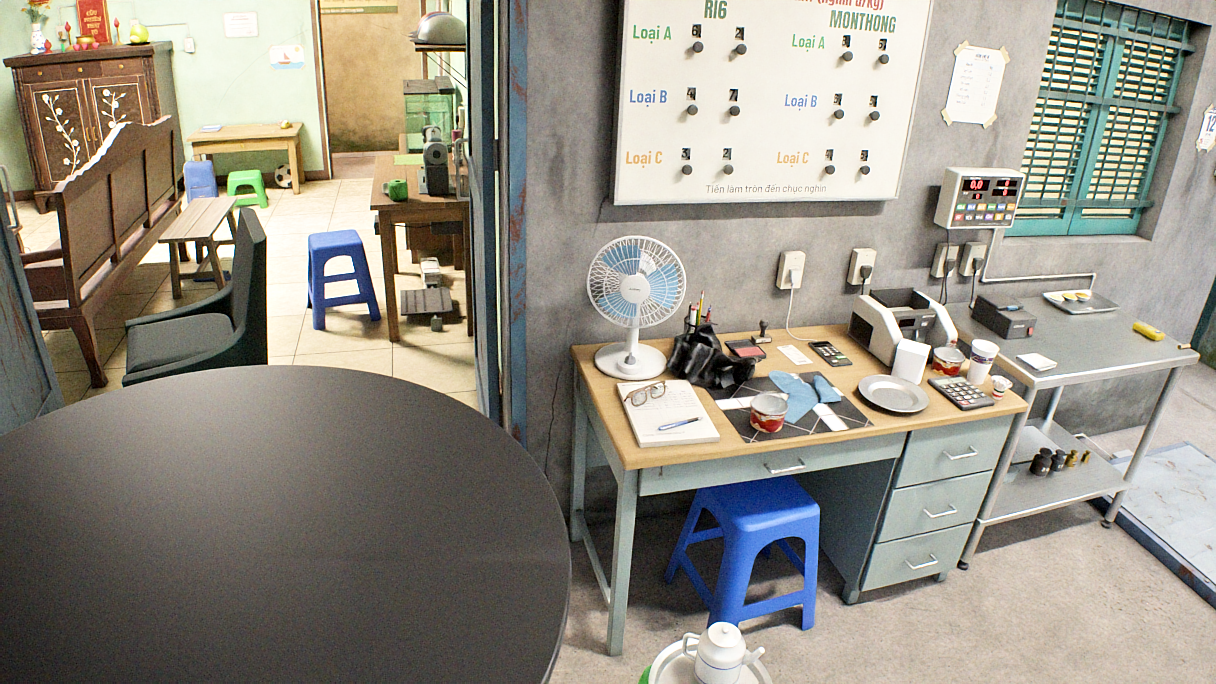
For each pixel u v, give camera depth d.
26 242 4.920
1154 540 2.407
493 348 2.288
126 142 3.469
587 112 1.901
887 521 2.043
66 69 5.144
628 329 2.029
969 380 2.065
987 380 2.077
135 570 0.756
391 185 3.387
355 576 0.783
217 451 0.972
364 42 7.225
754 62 1.900
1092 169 2.546
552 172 1.952
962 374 2.106
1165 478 2.755
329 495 0.907
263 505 0.879
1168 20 2.332
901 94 2.051
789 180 2.088
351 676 0.662
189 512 0.854
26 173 5.822
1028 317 2.212
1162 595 2.221
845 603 2.240
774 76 1.932
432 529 0.863
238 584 0.756
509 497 0.926
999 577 2.339
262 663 0.665
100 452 0.946
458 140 2.777
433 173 3.488
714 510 2.037
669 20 1.794
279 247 4.952
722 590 1.992
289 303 4.116
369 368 3.480
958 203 2.174
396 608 0.746
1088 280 2.685
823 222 2.240
